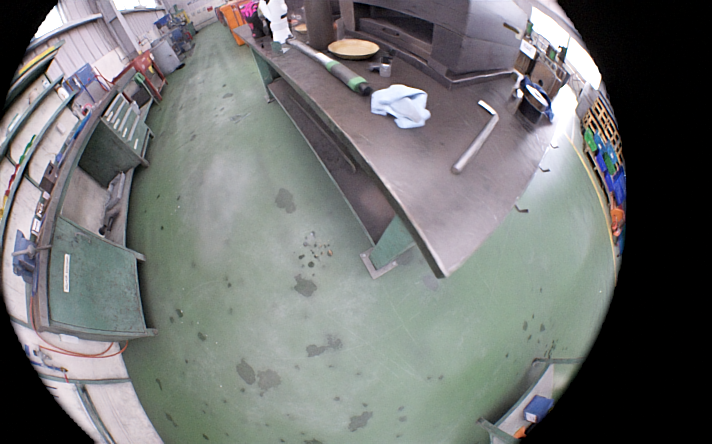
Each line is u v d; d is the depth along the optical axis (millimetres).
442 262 203
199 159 1421
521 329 479
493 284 679
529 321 474
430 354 621
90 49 999
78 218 916
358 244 939
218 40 3614
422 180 257
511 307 577
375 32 452
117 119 1145
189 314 889
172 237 1138
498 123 282
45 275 226
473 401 378
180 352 780
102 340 582
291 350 755
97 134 970
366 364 671
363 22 461
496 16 146
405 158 278
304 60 481
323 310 825
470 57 259
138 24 2542
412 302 764
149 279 1022
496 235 786
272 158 1275
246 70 2065
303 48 487
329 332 773
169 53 2757
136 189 1464
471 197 230
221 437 480
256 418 572
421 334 682
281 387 665
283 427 537
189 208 1218
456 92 340
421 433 374
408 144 289
